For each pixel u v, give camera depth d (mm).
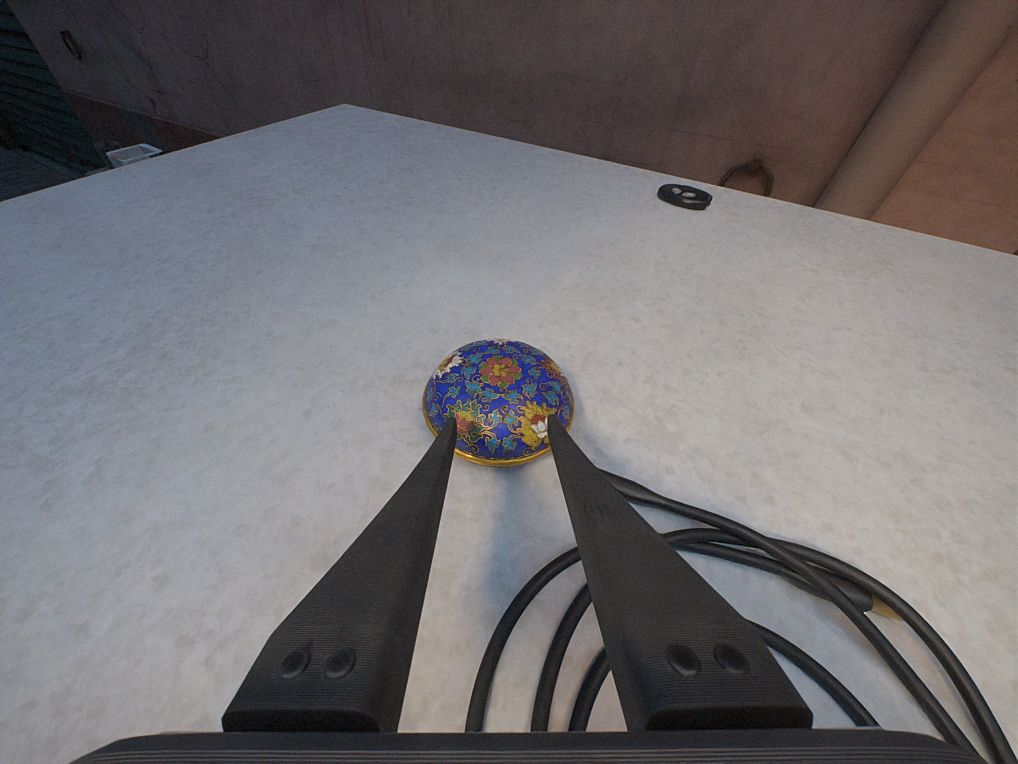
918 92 480
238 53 1154
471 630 147
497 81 824
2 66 2320
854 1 518
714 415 219
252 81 1197
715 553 163
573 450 123
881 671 140
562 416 182
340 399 221
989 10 415
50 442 198
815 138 624
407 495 102
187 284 294
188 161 465
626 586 70
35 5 1561
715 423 216
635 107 726
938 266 337
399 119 600
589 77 734
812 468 197
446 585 157
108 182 420
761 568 158
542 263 324
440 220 373
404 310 278
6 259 313
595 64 716
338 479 188
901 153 520
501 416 172
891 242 365
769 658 57
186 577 157
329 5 911
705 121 684
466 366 189
